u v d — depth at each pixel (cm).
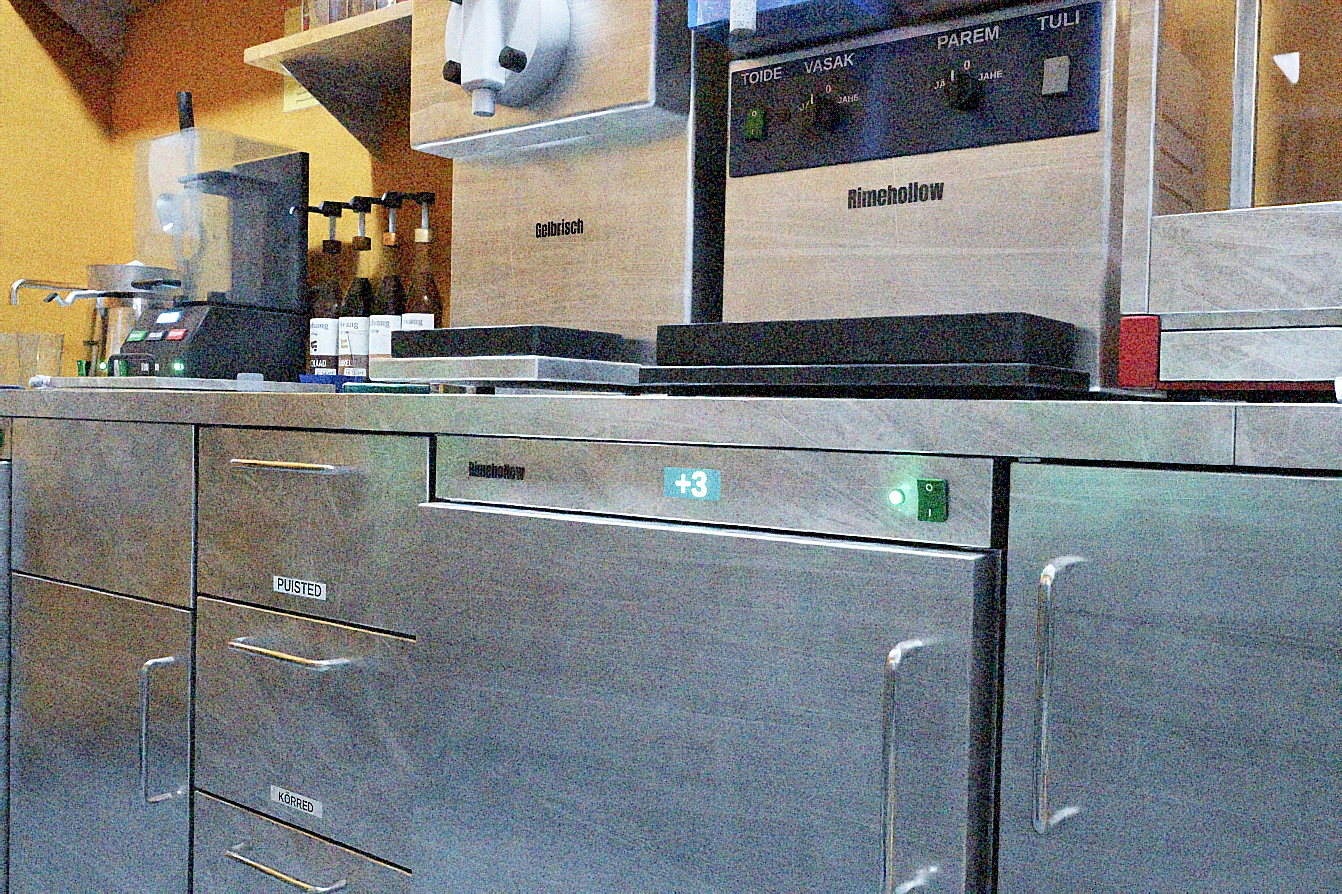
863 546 88.2
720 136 128.4
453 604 115.5
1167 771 77.2
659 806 99.9
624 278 130.0
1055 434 80.8
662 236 126.8
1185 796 76.6
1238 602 74.6
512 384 133.2
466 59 124.8
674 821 99.0
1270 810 73.5
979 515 85.0
